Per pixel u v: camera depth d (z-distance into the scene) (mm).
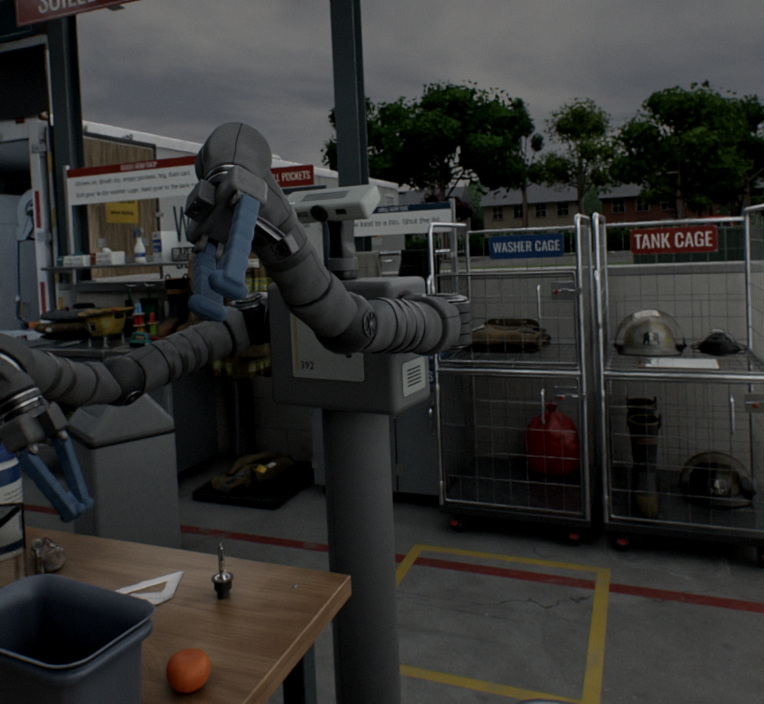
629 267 3684
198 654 836
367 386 1418
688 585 2696
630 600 2606
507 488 3445
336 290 995
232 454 4701
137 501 2940
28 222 5671
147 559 1189
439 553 3075
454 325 1300
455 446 3814
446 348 1317
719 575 2762
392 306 1141
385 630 1514
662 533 2905
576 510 3129
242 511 3681
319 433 3814
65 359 1206
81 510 1032
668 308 3620
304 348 1493
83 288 5055
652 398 3671
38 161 5321
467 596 2692
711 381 2813
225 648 911
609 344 3668
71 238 5069
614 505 3165
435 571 2909
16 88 5322
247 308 1582
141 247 4596
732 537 2805
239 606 1017
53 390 1155
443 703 2076
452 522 3240
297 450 4507
